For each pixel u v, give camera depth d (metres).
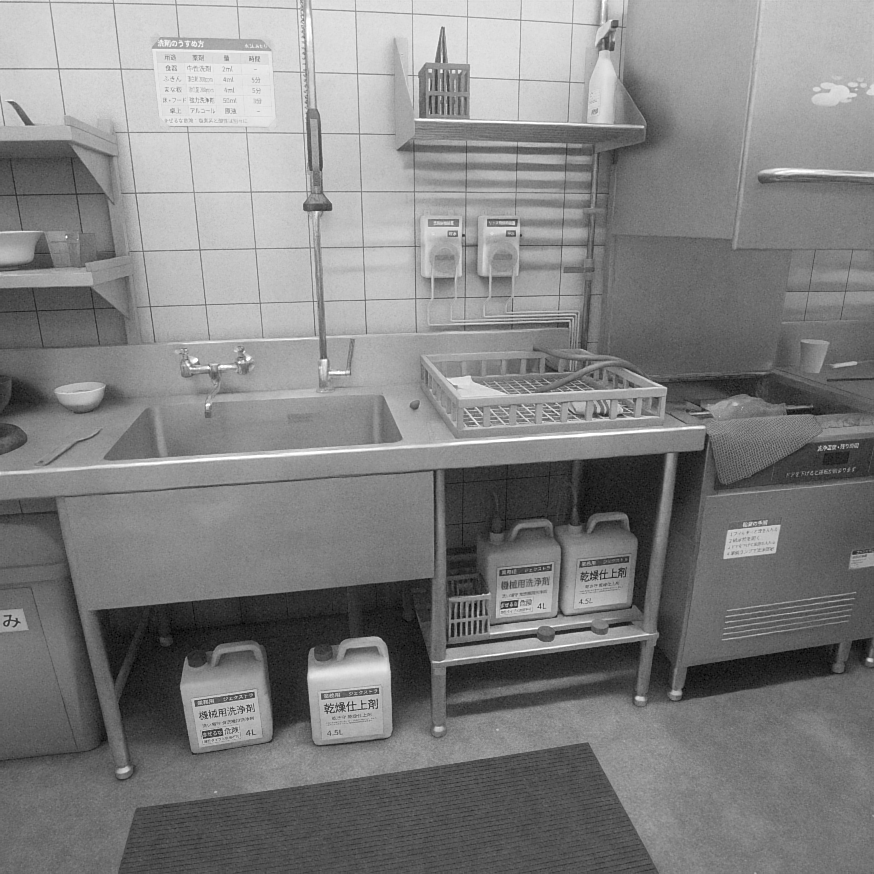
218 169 1.701
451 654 1.603
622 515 1.744
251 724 1.596
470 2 1.688
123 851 1.335
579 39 1.766
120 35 1.563
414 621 2.146
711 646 1.673
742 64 1.271
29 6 1.507
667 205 1.586
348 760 1.582
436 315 1.935
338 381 1.911
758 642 1.701
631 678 1.866
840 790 1.471
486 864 1.312
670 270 1.953
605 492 2.044
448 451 1.363
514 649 1.621
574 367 2.070
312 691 1.563
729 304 2.025
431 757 1.591
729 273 1.992
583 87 1.809
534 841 1.362
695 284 1.982
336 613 2.187
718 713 1.724
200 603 2.082
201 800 1.461
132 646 1.674
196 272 1.771
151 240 1.724
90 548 1.286
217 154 1.689
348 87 1.698
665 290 1.970
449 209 1.846
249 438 1.810
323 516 1.360
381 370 1.925
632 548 1.718
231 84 1.643
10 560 1.651
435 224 1.783
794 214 1.345
